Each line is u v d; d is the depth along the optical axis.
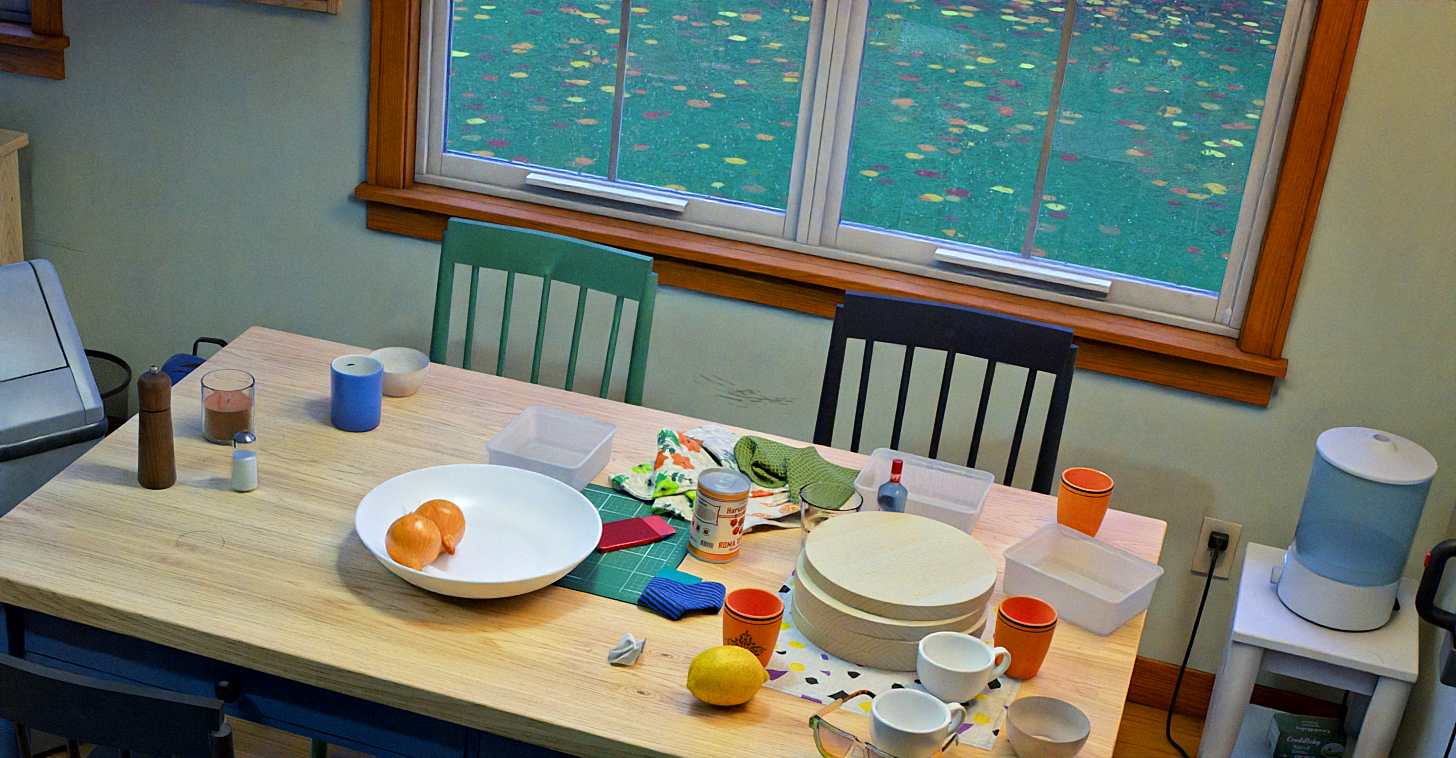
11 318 3.342
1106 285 3.653
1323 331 3.512
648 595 2.703
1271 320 3.525
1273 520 3.708
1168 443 3.717
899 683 2.586
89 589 2.692
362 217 4.132
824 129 3.729
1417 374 3.483
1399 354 3.479
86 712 2.284
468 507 2.886
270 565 2.766
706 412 4.048
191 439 3.076
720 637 2.662
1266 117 3.434
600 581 2.766
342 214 4.146
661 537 2.863
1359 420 3.560
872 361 3.864
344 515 2.895
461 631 2.645
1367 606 3.322
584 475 3.034
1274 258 3.472
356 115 4.028
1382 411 3.537
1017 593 2.797
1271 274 3.487
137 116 4.218
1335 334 3.506
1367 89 3.295
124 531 2.828
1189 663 3.906
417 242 4.112
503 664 2.583
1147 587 2.829
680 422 3.204
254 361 3.326
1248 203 3.515
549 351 4.117
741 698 2.497
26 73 4.251
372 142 4.021
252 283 4.306
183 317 4.414
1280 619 3.377
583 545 2.768
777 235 3.878
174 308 4.411
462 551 2.802
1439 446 3.526
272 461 3.027
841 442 3.968
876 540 2.714
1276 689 3.855
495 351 4.164
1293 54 3.354
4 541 2.790
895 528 2.745
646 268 3.443
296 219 4.192
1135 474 3.770
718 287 3.895
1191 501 3.752
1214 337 3.620
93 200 4.358
